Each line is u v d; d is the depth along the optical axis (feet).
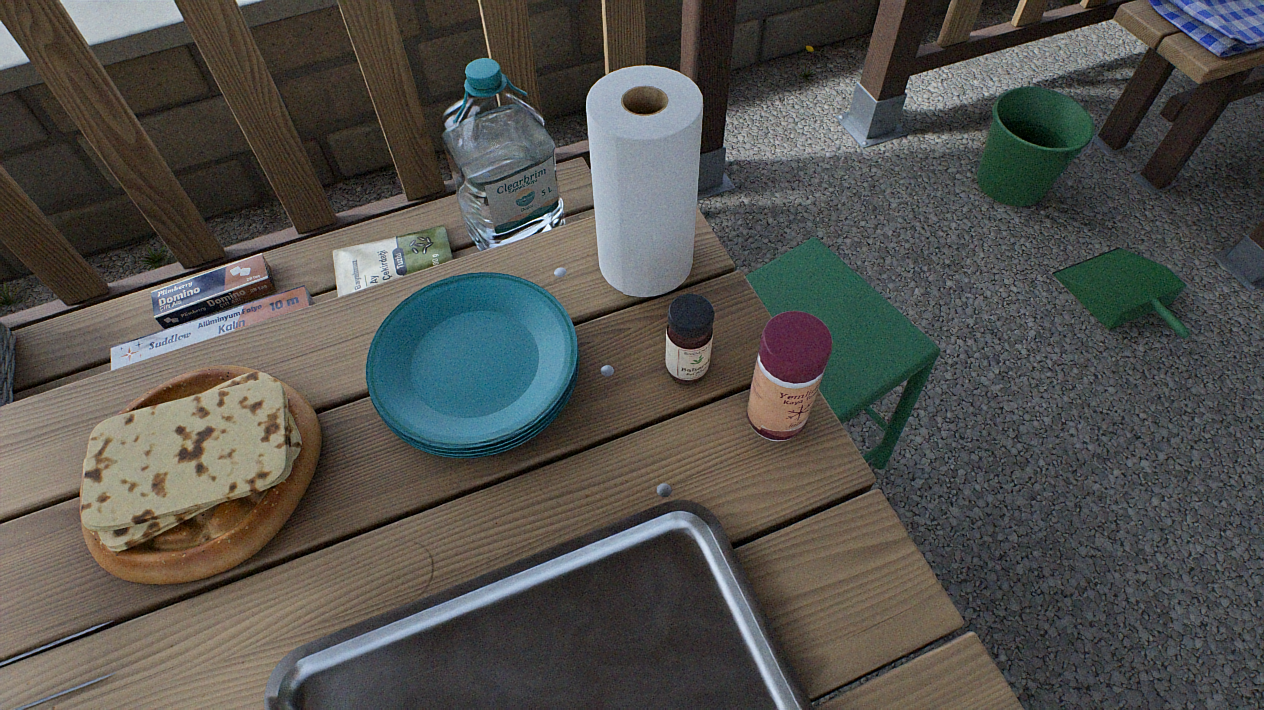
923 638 2.179
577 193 4.650
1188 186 6.629
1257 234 5.825
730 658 2.148
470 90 3.606
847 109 7.265
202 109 5.769
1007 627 4.559
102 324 4.161
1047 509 4.975
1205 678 4.357
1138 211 6.465
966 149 6.928
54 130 5.480
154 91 5.516
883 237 6.339
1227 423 5.300
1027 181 6.219
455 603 2.209
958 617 2.209
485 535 2.377
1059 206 6.510
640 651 2.164
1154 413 5.358
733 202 6.594
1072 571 4.740
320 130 6.368
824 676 2.125
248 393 2.505
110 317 4.187
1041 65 7.621
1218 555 4.768
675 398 2.641
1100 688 4.348
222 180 6.327
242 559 2.303
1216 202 6.516
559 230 3.096
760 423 2.481
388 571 2.317
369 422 2.610
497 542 2.363
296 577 2.310
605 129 2.297
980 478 5.110
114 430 2.433
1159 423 5.312
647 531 2.342
